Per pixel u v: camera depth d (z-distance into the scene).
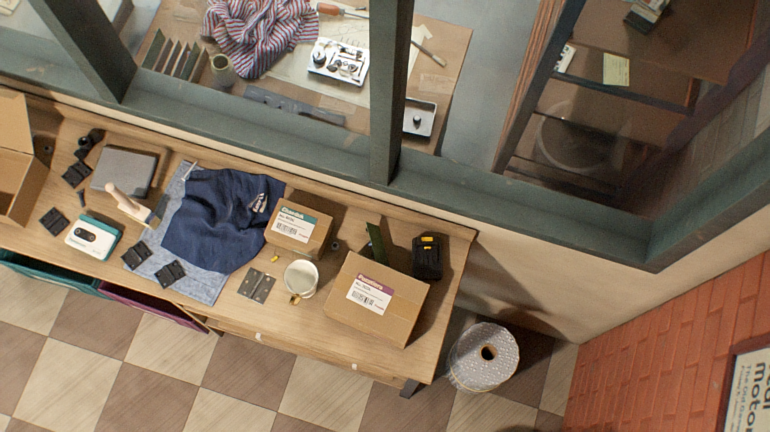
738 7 1.804
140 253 1.895
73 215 1.938
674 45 1.772
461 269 1.901
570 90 2.168
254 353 2.725
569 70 2.188
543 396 2.687
